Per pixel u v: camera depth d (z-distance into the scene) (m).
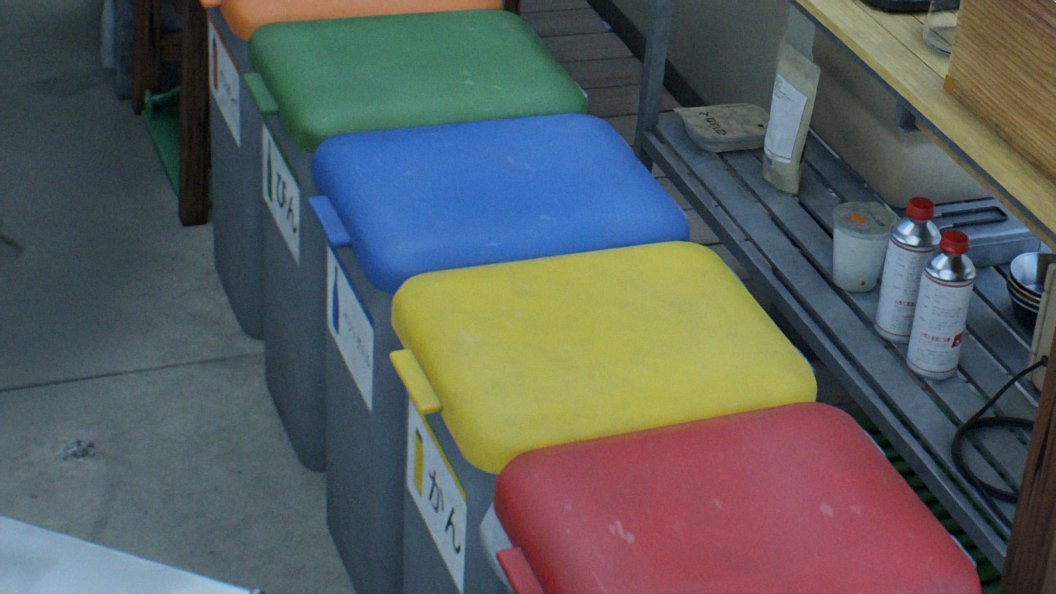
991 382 2.661
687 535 1.860
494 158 2.474
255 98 2.607
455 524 2.107
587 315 2.179
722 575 1.815
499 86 2.662
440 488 2.144
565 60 4.078
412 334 2.140
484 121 2.587
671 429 2.025
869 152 3.105
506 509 1.900
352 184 2.382
